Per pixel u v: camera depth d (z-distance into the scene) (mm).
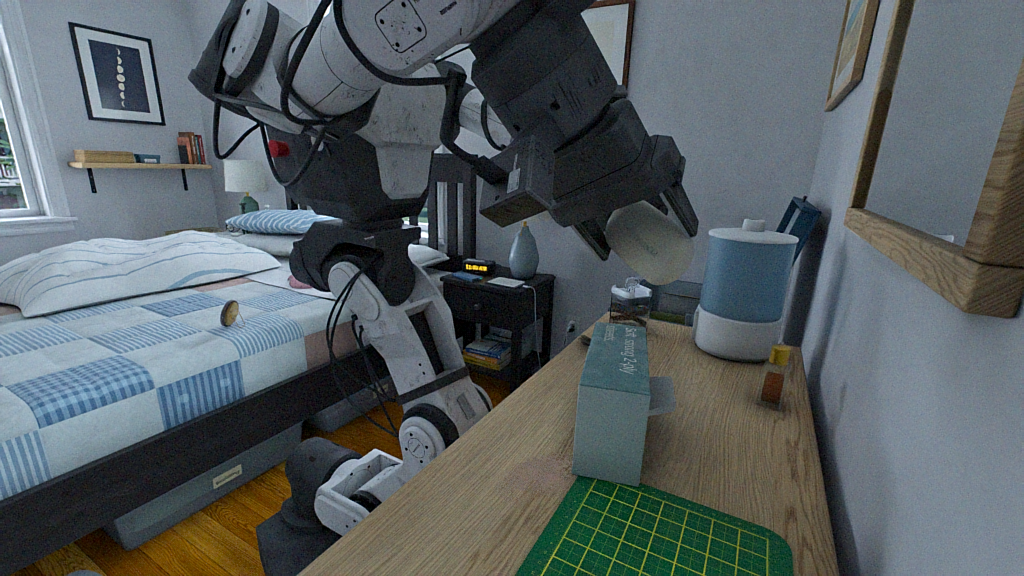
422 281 973
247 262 2126
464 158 255
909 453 365
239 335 1434
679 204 357
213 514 1410
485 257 2427
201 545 1298
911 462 358
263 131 554
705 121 1772
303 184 832
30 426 1002
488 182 274
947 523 287
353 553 415
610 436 501
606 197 358
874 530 410
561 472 534
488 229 2378
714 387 759
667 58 1787
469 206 2269
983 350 282
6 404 1005
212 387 1337
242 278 2089
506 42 285
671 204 357
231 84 429
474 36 294
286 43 411
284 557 1074
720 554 425
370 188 787
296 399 1557
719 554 425
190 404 1289
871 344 525
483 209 273
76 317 1538
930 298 379
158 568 1221
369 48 305
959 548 269
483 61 299
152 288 1794
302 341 1587
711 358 876
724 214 1814
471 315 2072
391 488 997
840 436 589
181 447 1250
